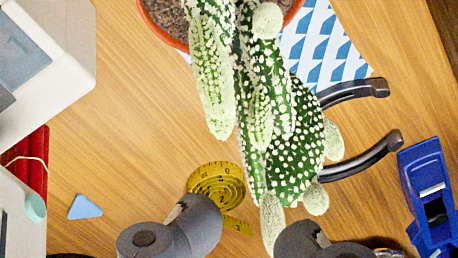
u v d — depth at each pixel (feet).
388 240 2.776
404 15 1.916
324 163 2.339
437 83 2.143
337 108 2.151
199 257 0.614
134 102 1.992
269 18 0.993
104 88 1.934
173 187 2.299
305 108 1.192
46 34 1.415
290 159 1.118
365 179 2.445
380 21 1.919
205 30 0.879
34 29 1.393
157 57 1.885
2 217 1.221
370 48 1.988
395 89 2.131
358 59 2.007
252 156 1.278
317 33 1.910
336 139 1.198
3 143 1.614
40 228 1.321
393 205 2.597
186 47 1.481
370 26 1.927
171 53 1.883
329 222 2.603
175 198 2.343
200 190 2.255
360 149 2.317
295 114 1.175
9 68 1.486
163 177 2.254
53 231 2.370
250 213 2.476
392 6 1.886
